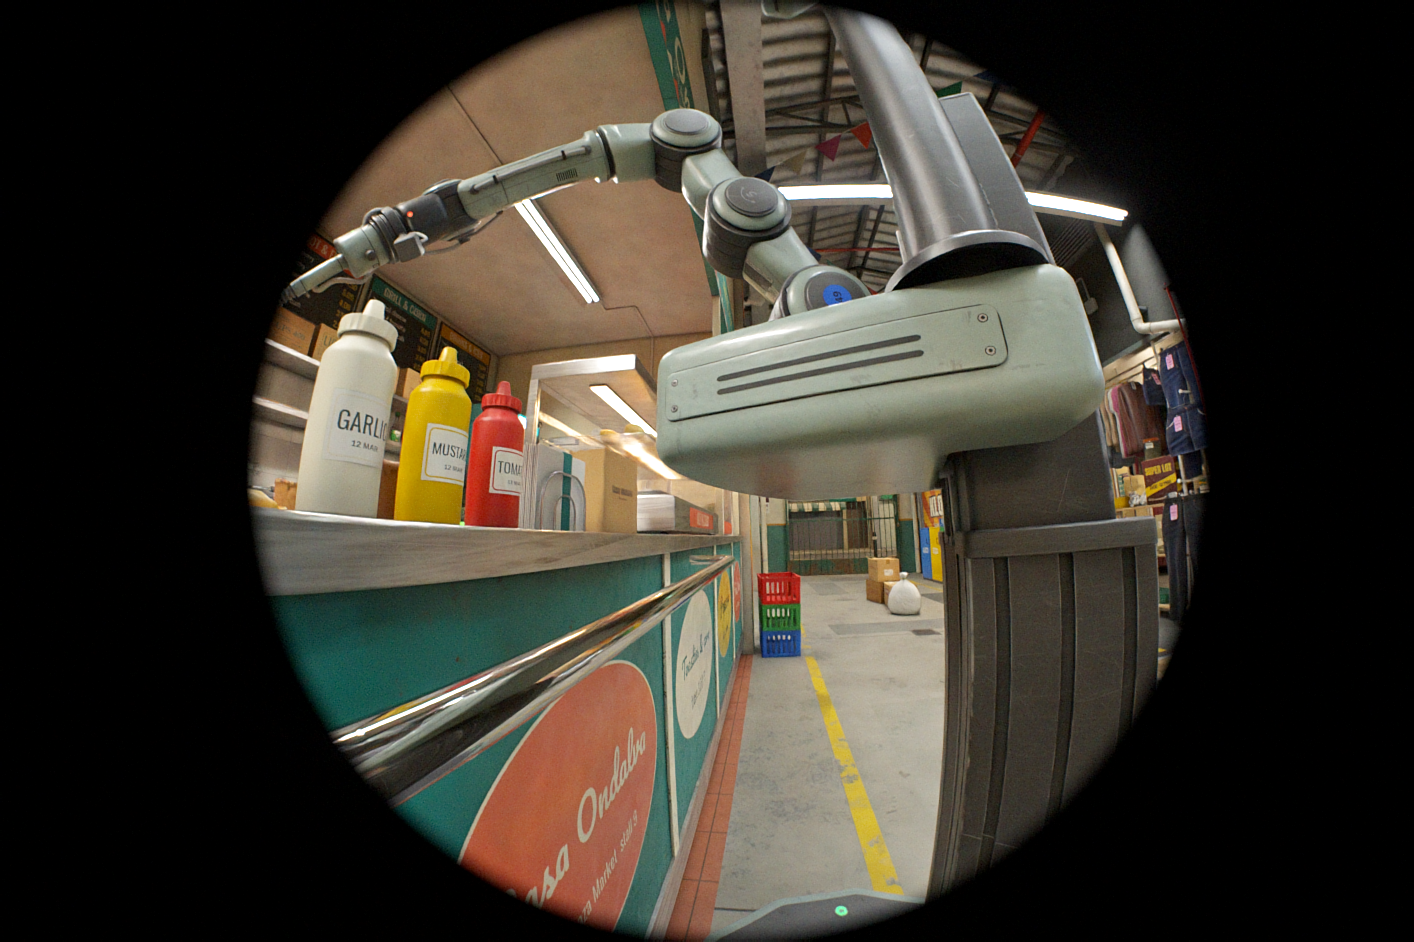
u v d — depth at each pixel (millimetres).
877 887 667
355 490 209
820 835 894
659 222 2065
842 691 1991
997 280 151
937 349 159
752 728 1617
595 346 3450
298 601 126
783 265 383
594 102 1299
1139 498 2610
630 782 496
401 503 276
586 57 1091
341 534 133
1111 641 156
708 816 1007
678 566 899
